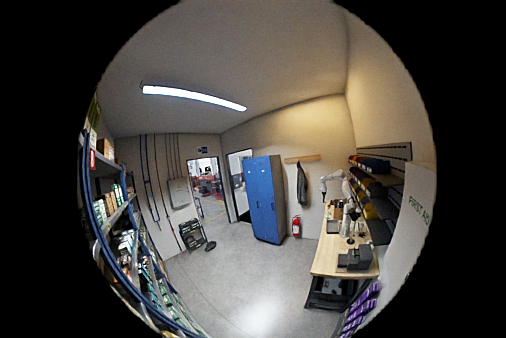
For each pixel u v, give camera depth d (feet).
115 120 2.082
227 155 10.735
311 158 6.122
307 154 6.279
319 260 2.289
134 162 4.567
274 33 1.514
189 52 1.614
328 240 2.915
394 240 0.612
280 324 1.855
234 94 4.479
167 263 5.031
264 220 7.102
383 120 1.386
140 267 1.350
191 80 2.774
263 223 7.199
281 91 4.675
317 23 0.911
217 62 2.355
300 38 1.591
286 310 2.474
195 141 8.541
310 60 2.452
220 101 4.267
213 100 4.037
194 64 2.125
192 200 8.113
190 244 6.793
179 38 1.028
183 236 6.384
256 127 8.041
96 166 0.687
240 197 12.580
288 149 6.940
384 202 1.407
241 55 2.271
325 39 1.387
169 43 1.012
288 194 7.452
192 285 3.804
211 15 0.727
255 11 0.815
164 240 5.706
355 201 4.390
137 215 3.628
